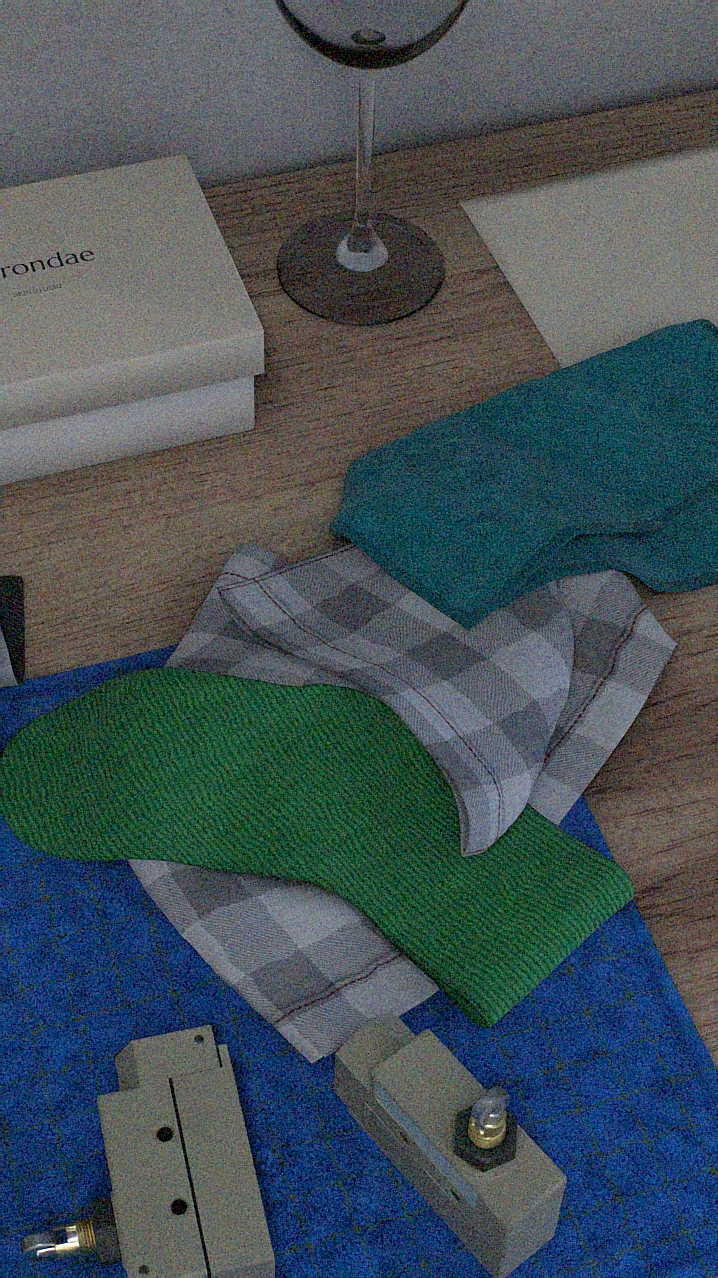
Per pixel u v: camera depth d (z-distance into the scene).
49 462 0.880
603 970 0.736
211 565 0.857
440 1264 0.667
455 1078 0.658
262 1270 0.645
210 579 0.852
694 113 1.055
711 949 0.747
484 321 0.954
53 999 0.724
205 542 0.865
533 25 1.018
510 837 0.760
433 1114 0.650
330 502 0.881
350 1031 0.710
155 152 1.002
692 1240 0.674
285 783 0.759
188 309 0.864
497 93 1.044
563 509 0.845
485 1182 0.636
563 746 0.794
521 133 1.042
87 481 0.885
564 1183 0.638
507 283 0.971
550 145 1.036
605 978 0.734
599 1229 0.676
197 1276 0.637
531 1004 0.727
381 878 0.745
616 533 0.868
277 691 0.756
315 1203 0.679
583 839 0.771
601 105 1.072
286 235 0.988
